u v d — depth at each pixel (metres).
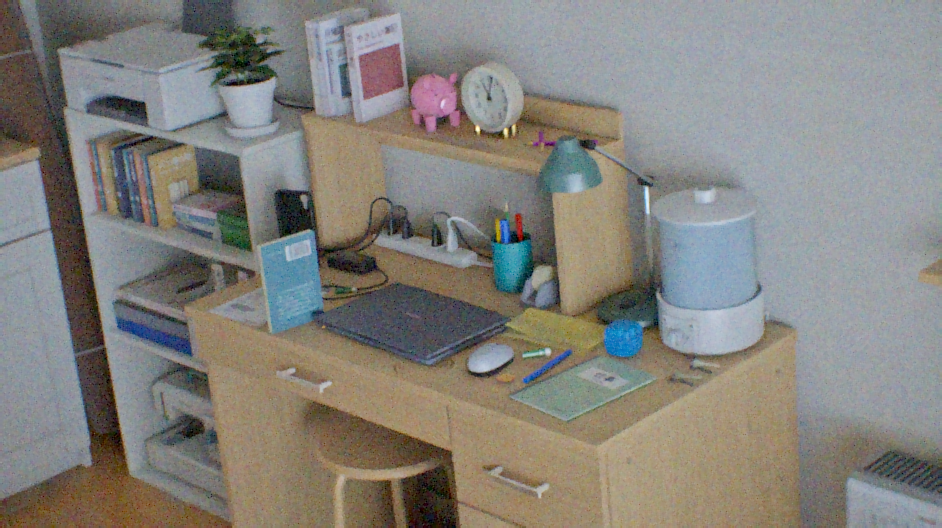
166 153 4.048
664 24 3.209
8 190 4.246
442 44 3.647
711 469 3.065
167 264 4.452
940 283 2.794
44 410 4.433
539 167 3.232
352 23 3.656
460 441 3.085
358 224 3.838
